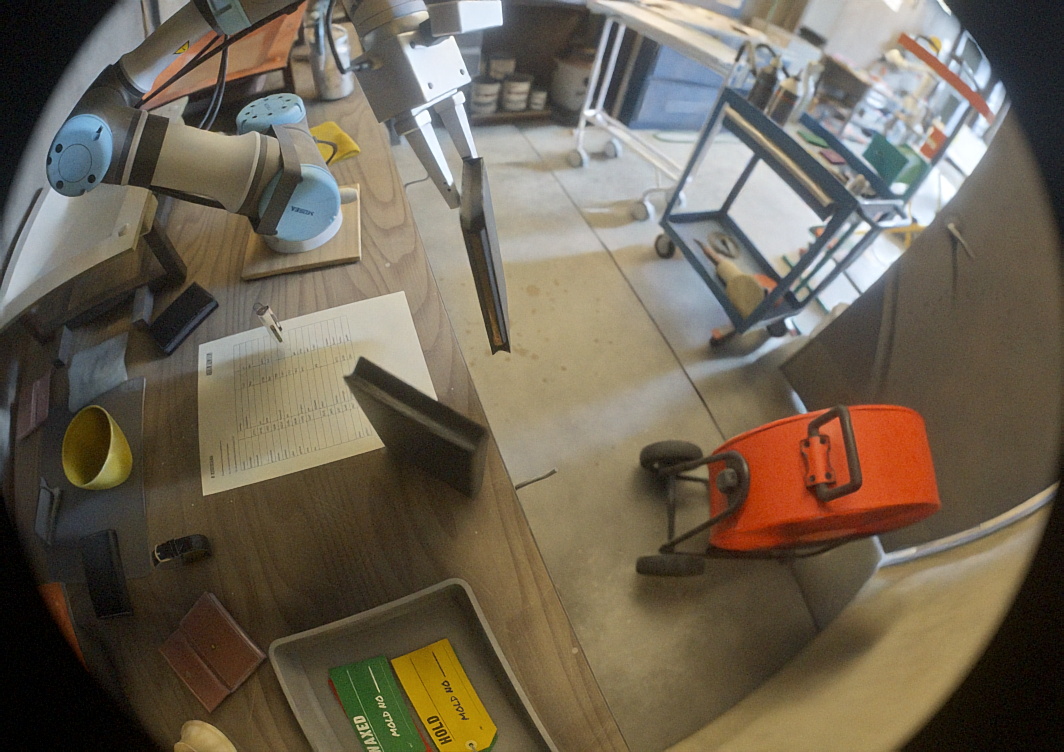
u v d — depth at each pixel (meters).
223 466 0.383
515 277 1.713
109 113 0.191
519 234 1.856
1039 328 0.562
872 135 4.124
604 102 2.726
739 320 1.518
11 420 0.305
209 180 0.302
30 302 0.262
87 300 0.415
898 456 0.650
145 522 0.324
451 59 0.311
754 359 1.682
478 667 0.326
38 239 0.341
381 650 0.320
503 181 2.059
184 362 0.435
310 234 0.407
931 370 0.994
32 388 0.335
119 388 0.392
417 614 0.345
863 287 1.953
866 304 1.192
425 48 0.277
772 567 1.207
